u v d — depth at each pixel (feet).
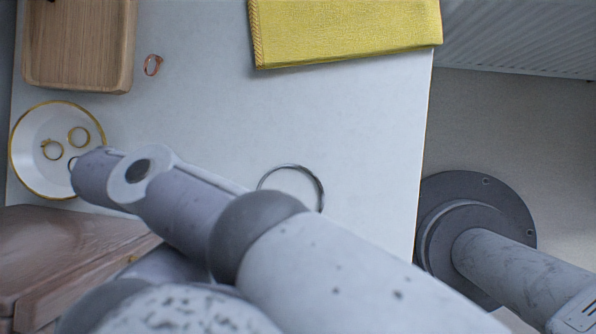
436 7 0.928
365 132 0.984
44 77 0.968
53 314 0.503
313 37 0.947
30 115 0.944
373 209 0.991
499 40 2.520
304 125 0.986
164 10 0.982
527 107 3.717
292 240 0.166
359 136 0.985
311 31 0.952
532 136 3.727
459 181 3.602
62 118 0.979
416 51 0.974
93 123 0.953
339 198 0.992
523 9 2.010
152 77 0.989
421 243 3.465
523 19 2.138
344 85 0.981
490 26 2.288
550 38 2.400
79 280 0.557
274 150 0.990
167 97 0.990
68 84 0.941
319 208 0.984
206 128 0.992
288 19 0.954
